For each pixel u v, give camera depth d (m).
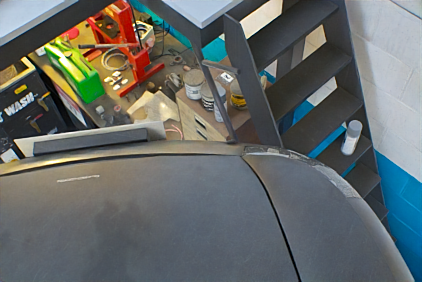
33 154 1.627
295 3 2.019
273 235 1.177
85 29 3.706
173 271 1.131
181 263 1.145
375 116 2.436
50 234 1.254
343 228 1.145
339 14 2.026
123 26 2.906
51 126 3.937
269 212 1.231
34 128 3.814
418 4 1.831
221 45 3.193
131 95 3.312
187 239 1.196
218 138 2.518
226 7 1.714
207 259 1.148
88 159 1.509
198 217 1.247
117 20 2.872
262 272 1.107
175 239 1.198
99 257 1.186
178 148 1.535
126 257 1.178
